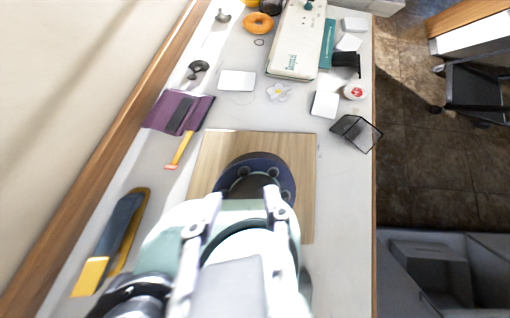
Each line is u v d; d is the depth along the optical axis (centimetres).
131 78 31.2
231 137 36.4
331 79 47.4
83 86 23.4
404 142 133.8
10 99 17.0
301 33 41.4
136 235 29.2
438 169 129.9
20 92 17.6
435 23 179.1
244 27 46.8
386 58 163.9
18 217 20.3
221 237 16.8
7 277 20.9
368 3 59.4
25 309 22.6
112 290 14.1
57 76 20.3
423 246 96.2
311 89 45.2
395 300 60.1
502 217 123.9
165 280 14.9
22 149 19.0
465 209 121.8
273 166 31.8
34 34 17.4
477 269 96.1
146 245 15.9
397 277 69.1
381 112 140.6
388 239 98.0
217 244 16.7
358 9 63.4
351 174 38.7
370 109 45.8
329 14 56.9
